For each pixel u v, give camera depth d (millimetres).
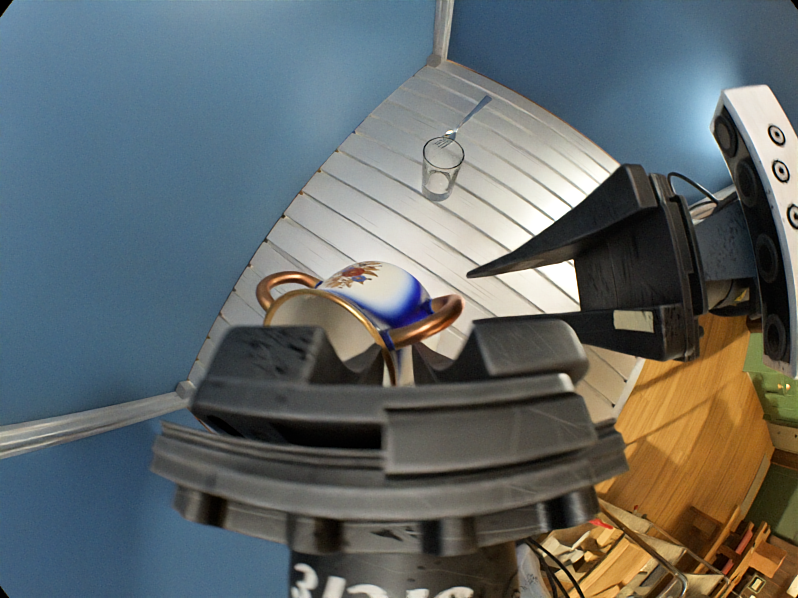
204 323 441
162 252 274
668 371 1155
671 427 1111
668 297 73
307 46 256
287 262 478
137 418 307
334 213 498
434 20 401
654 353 71
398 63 444
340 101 404
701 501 986
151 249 253
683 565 869
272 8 168
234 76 209
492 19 352
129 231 208
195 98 188
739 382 1093
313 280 219
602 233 100
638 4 141
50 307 128
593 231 99
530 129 499
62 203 108
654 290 81
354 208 485
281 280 197
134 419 299
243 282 476
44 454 101
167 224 260
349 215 484
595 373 441
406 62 462
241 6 139
